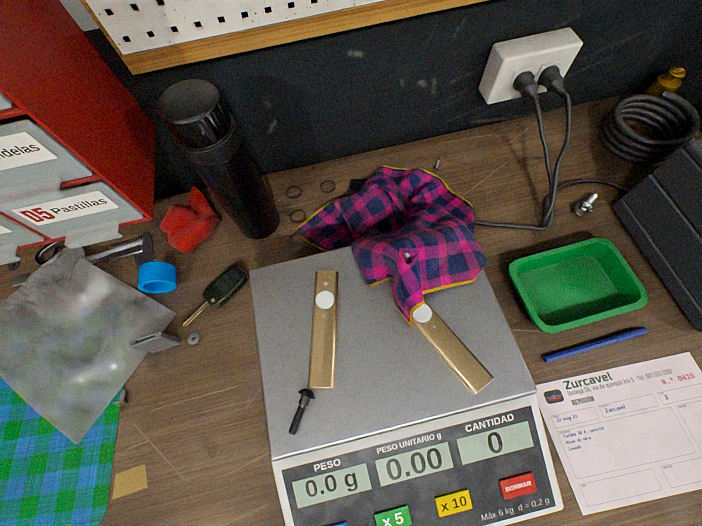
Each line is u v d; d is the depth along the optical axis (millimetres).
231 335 475
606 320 451
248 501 391
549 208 488
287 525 332
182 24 341
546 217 494
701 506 363
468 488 338
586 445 392
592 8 453
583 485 376
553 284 474
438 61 472
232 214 466
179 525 386
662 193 433
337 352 357
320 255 406
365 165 587
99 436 429
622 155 540
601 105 610
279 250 527
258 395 439
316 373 337
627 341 438
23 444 431
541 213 525
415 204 492
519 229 516
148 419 436
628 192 480
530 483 337
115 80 385
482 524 337
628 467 381
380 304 376
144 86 410
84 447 425
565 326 422
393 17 380
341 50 426
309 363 345
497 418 341
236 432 422
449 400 330
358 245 389
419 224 398
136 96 419
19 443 432
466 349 338
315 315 363
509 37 464
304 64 431
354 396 337
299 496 332
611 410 405
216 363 460
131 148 384
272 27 360
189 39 354
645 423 398
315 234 533
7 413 449
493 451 339
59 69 296
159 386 452
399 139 594
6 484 413
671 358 425
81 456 421
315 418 331
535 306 462
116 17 323
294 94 467
